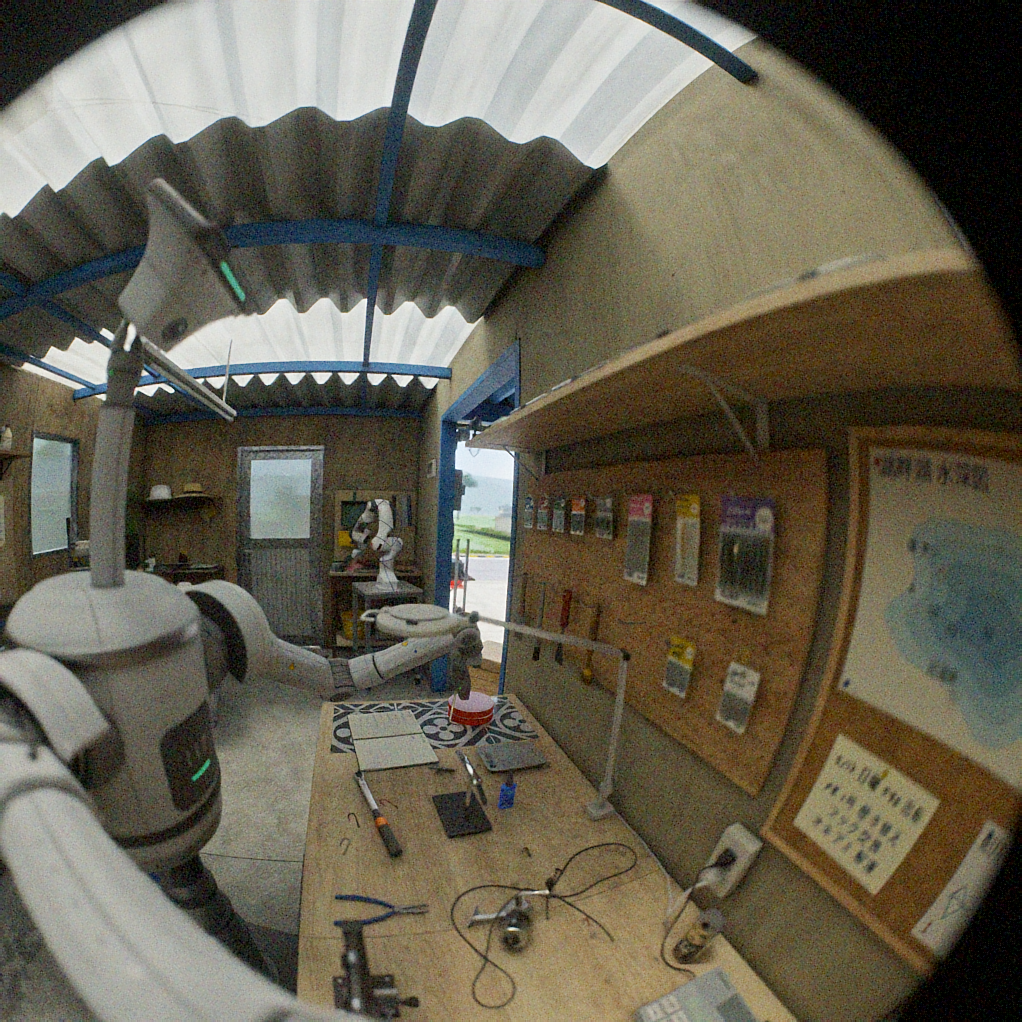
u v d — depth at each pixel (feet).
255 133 1.464
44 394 5.173
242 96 1.008
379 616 2.430
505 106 1.412
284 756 6.862
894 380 0.575
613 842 2.217
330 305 5.457
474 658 3.536
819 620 1.168
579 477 3.166
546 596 3.833
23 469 5.021
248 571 12.190
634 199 1.803
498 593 23.152
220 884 3.672
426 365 7.816
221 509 11.498
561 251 3.044
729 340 0.942
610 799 2.658
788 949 0.740
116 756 1.079
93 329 3.977
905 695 0.649
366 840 2.319
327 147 1.896
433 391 10.051
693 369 1.260
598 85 0.985
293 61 0.813
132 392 1.254
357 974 0.892
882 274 0.239
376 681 3.338
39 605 1.047
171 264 0.963
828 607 1.121
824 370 0.825
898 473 0.687
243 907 3.407
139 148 1.168
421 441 11.999
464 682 3.854
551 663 3.848
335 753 3.347
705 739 1.746
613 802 2.613
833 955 0.455
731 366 1.132
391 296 4.822
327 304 5.436
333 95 1.226
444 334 6.627
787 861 1.033
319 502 12.050
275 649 2.514
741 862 1.235
